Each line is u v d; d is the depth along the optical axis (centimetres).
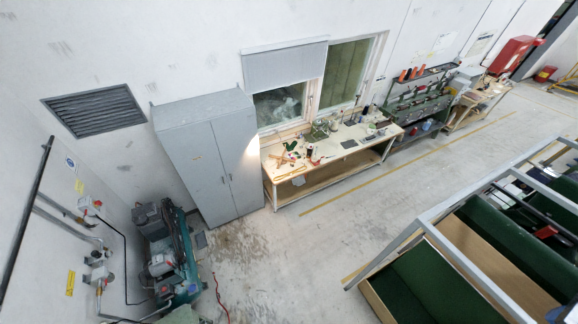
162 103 201.8
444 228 173.6
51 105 166.1
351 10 228.9
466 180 385.8
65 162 177.6
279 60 224.4
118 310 173.2
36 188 134.1
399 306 235.7
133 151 220.3
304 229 317.7
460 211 158.9
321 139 309.7
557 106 561.2
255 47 203.8
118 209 236.3
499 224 139.3
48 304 118.1
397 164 411.0
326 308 250.6
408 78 344.6
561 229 158.5
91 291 152.5
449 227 169.3
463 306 185.0
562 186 161.9
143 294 220.6
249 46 204.1
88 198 176.1
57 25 138.2
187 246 249.5
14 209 119.4
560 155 391.8
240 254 291.8
